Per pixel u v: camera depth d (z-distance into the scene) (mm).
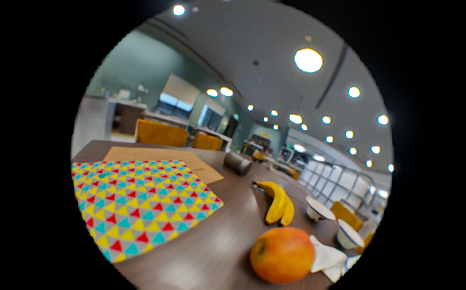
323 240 77
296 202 256
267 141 7259
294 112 2924
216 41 933
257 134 7783
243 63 1598
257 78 2071
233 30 585
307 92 1518
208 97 3150
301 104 2180
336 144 2555
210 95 3165
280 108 3270
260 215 149
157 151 206
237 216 130
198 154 360
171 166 178
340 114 1178
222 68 2040
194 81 2293
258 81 2204
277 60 1089
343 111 1004
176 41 763
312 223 143
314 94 1399
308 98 1702
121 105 749
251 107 4672
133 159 117
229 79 2628
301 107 2330
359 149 1225
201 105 3113
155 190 96
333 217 107
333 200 491
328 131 2334
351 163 2250
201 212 109
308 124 3051
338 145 2420
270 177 472
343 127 1425
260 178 386
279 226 123
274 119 4838
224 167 341
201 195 143
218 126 4603
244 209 154
